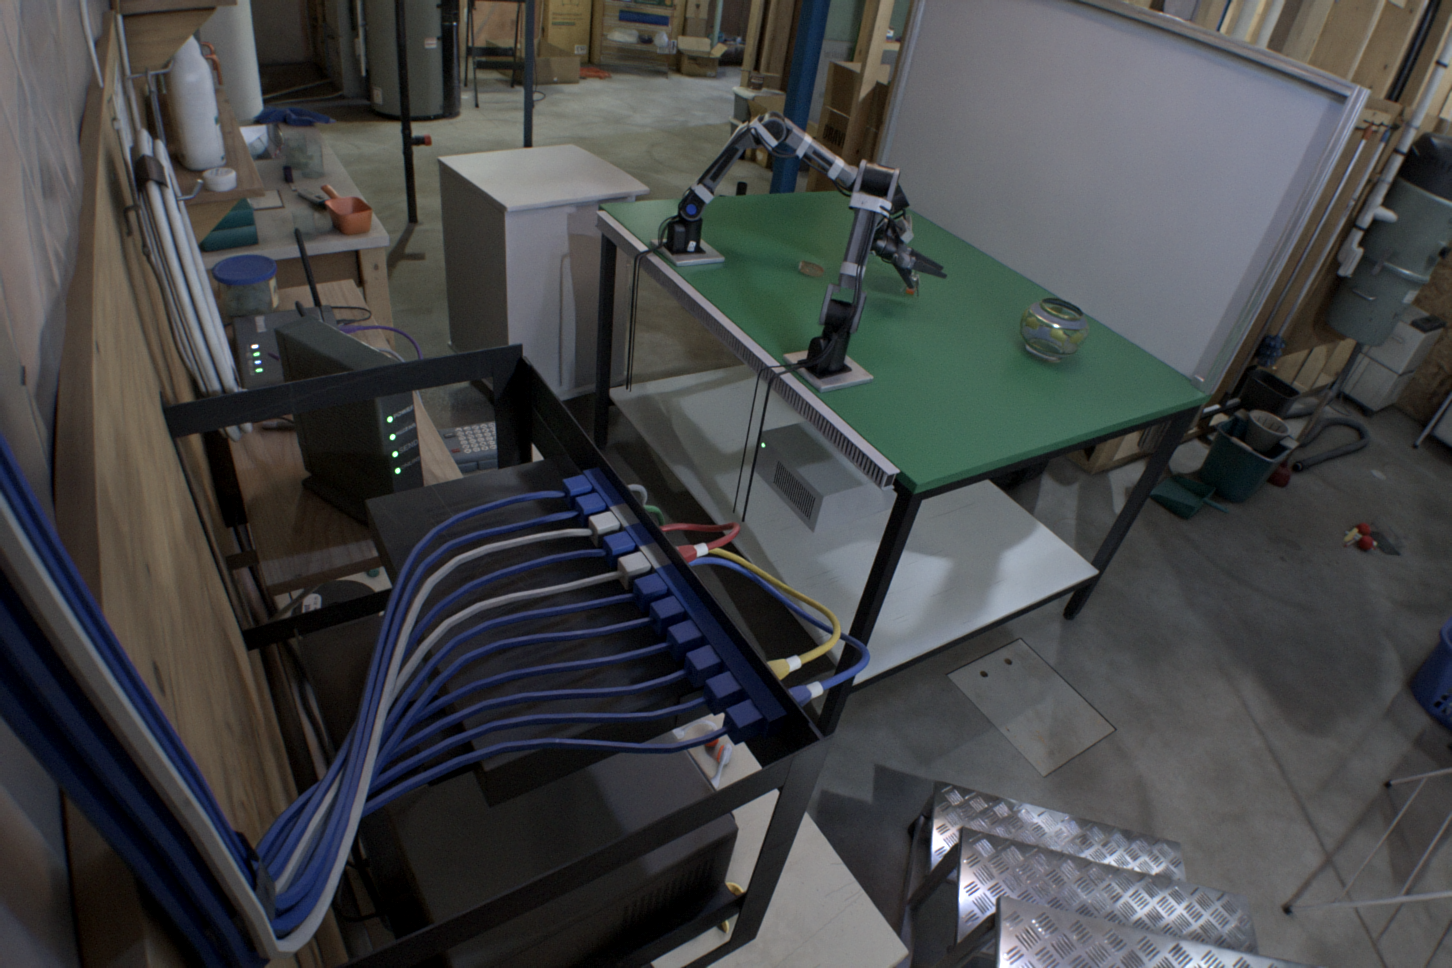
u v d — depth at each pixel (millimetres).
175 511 512
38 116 399
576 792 614
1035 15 2190
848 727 2178
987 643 2505
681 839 599
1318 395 4461
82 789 150
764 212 2537
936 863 1697
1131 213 2138
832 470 2417
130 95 968
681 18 7735
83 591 144
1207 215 1966
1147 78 1984
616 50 7603
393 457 847
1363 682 2649
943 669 2393
